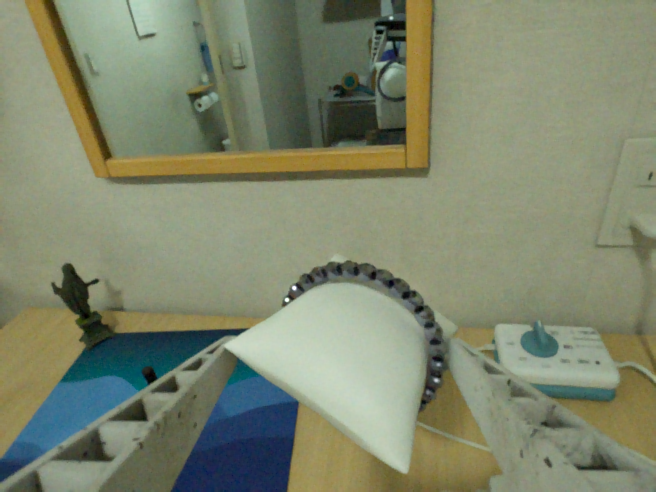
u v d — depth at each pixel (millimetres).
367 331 148
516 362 422
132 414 103
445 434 403
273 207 502
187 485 385
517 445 95
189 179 502
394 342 149
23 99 484
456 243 485
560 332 451
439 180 448
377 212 481
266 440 417
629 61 360
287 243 527
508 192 441
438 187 452
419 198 463
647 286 470
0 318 720
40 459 78
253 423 436
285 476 383
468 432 406
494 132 411
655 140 384
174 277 593
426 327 153
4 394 508
